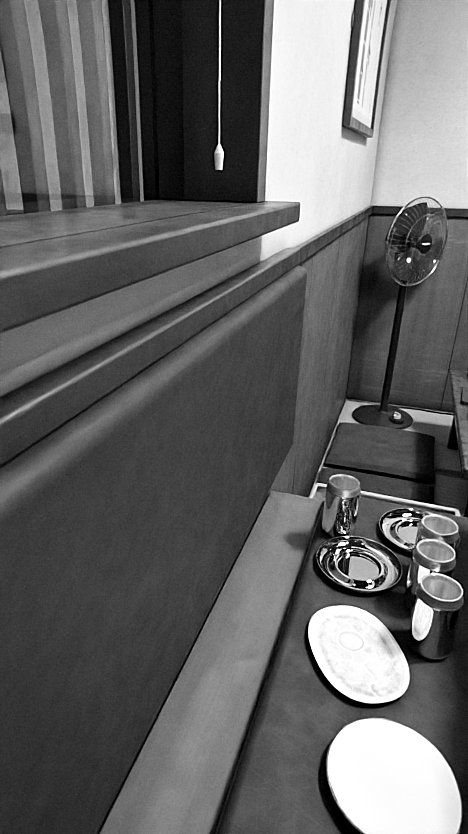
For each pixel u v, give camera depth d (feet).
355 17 4.369
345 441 7.570
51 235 1.314
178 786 2.211
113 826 2.080
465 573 3.223
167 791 2.193
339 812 2.020
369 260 8.412
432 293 8.303
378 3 5.269
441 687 2.510
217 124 2.560
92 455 1.271
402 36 7.184
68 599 1.274
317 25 3.350
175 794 2.183
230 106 2.511
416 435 7.782
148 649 1.817
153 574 1.753
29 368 1.268
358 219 6.623
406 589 2.935
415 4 7.034
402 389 9.047
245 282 2.431
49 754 1.303
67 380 1.259
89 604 1.375
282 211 2.473
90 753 1.517
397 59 7.290
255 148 2.547
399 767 2.150
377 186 7.969
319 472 7.090
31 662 1.169
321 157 4.103
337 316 6.529
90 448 1.264
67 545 1.231
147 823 2.089
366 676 2.527
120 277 1.210
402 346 8.767
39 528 1.119
